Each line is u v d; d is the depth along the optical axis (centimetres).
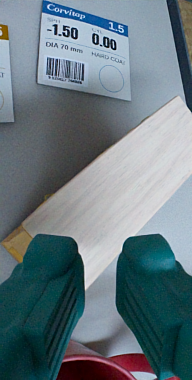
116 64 28.7
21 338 7.3
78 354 14.3
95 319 24.6
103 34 28.3
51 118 24.9
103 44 28.1
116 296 11.4
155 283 10.0
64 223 15.2
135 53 31.0
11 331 7.2
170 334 8.5
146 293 9.5
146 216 18.1
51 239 10.0
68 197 15.5
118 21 30.3
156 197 18.7
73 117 26.1
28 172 23.2
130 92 29.5
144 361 22.7
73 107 26.2
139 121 30.0
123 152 17.8
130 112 29.6
